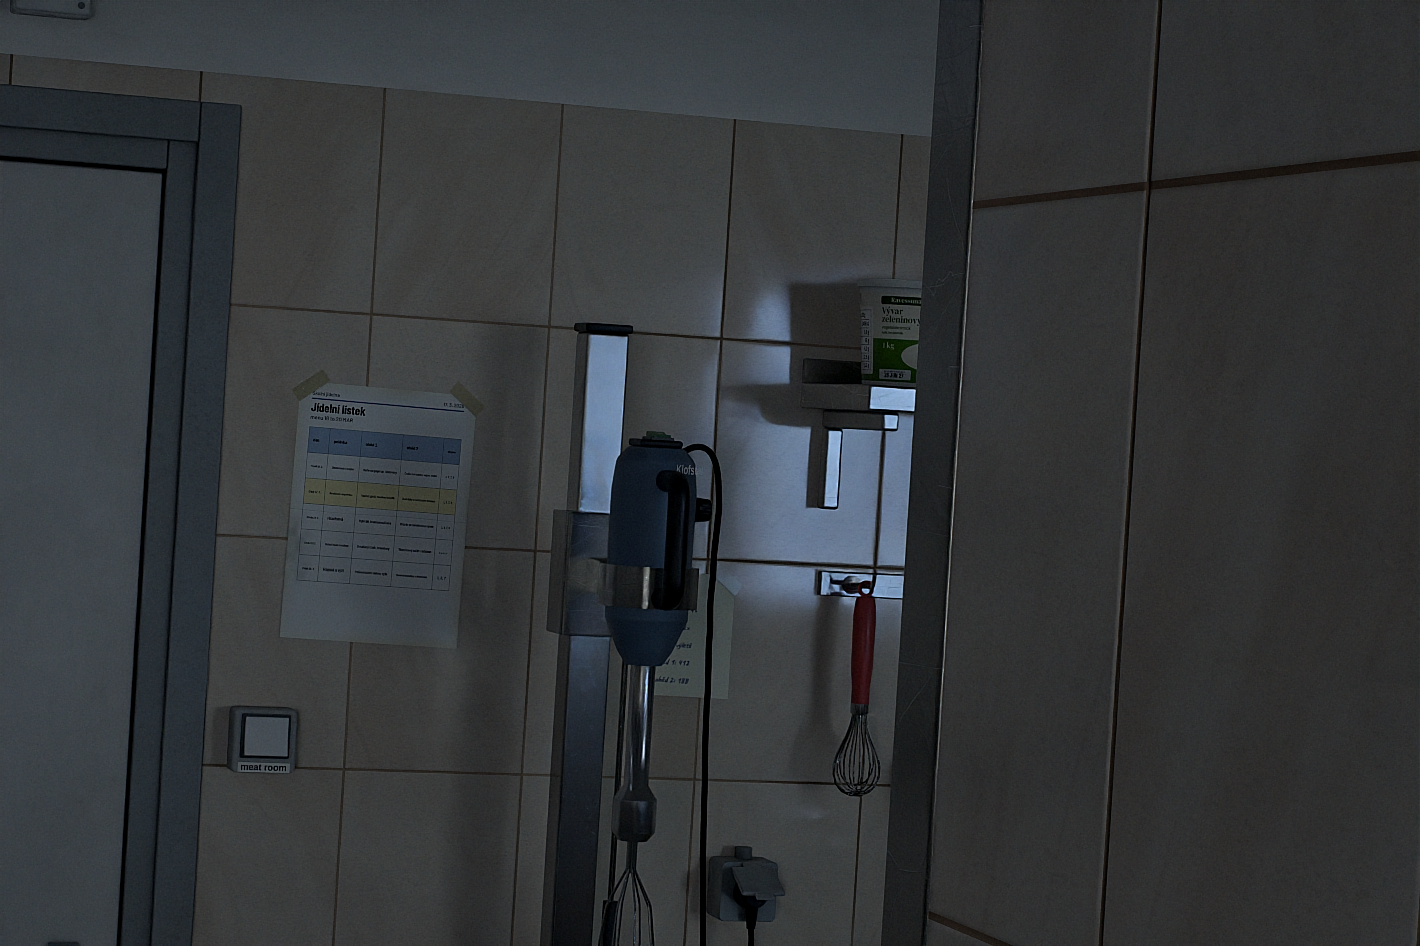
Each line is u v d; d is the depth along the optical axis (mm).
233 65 4045
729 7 4223
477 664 4151
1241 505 1106
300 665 4087
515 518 4159
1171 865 1140
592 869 4019
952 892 1318
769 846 4268
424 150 4112
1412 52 1017
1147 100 1190
